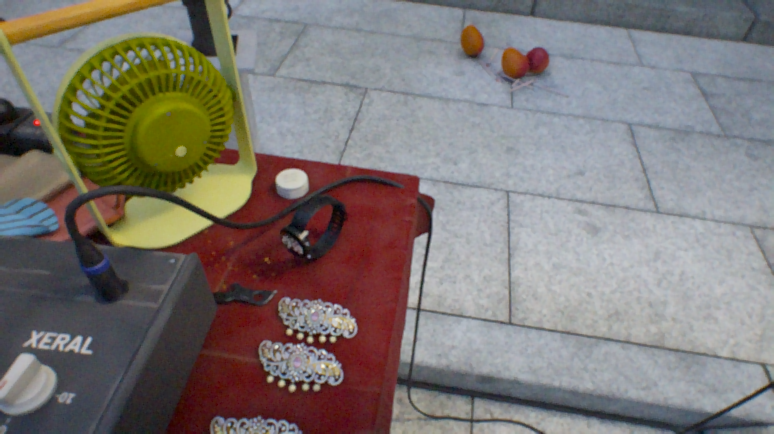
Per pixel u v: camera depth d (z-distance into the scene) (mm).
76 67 454
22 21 392
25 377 337
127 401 349
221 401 447
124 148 487
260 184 654
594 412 1226
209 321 483
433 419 1192
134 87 461
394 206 640
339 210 574
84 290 410
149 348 376
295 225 517
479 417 1202
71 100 448
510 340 1246
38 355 368
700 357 1244
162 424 407
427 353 1206
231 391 454
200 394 450
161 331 388
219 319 507
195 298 445
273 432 415
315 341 495
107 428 333
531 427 1185
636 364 1219
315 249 578
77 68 454
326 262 568
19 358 338
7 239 443
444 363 1190
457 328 1261
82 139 462
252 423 416
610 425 1207
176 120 496
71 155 473
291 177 641
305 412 444
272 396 453
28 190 583
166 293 414
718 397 1170
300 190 636
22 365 335
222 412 440
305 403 450
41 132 641
